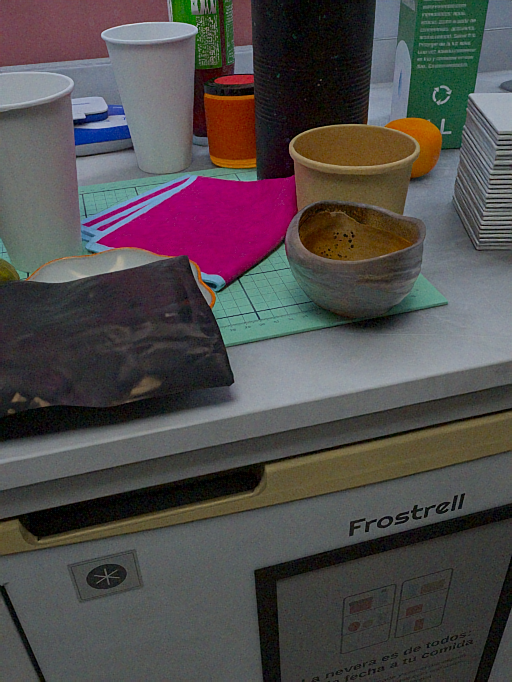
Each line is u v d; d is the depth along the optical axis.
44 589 0.417
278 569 0.466
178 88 0.614
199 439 0.368
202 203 0.573
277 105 0.529
